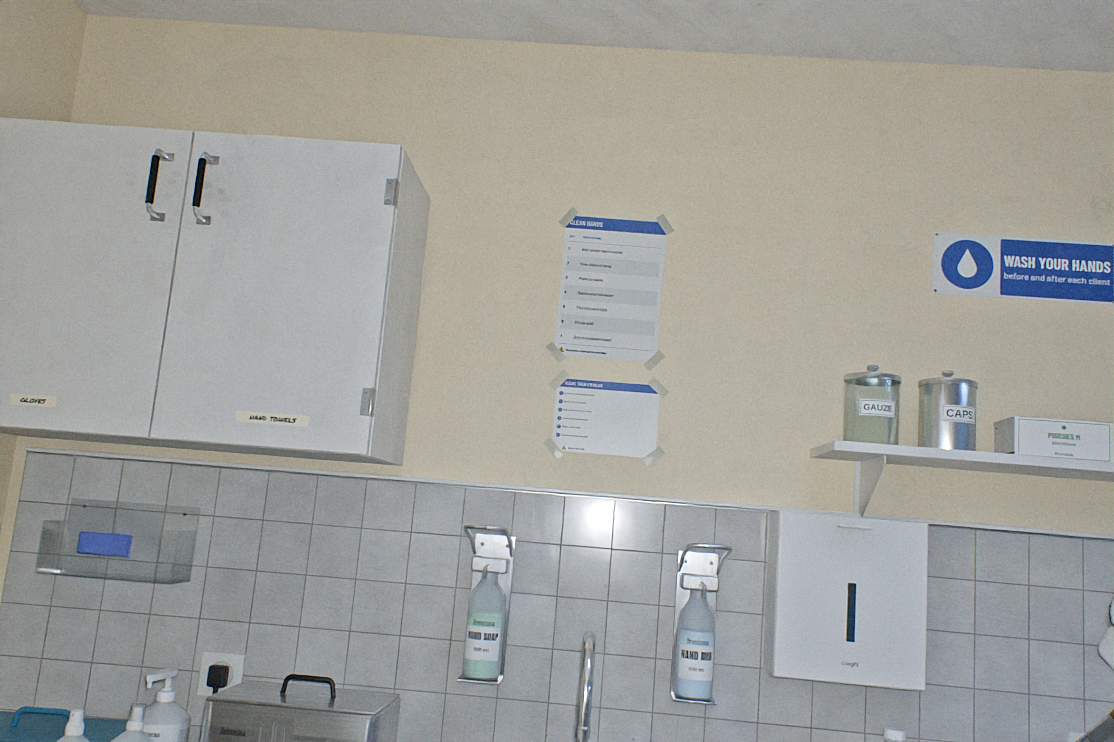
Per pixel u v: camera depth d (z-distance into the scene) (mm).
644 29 1999
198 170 1693
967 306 1964
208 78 2108
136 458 1965
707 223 2013
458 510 1931
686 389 1960
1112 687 1831
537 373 1977
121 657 1912
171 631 1916
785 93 2051
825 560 1780
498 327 1996
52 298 1713
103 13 2130
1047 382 1933
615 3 1909
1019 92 2030
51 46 2020
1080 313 1952
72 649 1919
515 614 1895
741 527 1904
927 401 1813
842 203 2008
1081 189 1992
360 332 1682
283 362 1679
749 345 1969
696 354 1970
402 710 1875
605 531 1913
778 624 1766
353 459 1833
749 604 1880
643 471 1937
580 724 1593
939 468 1915
